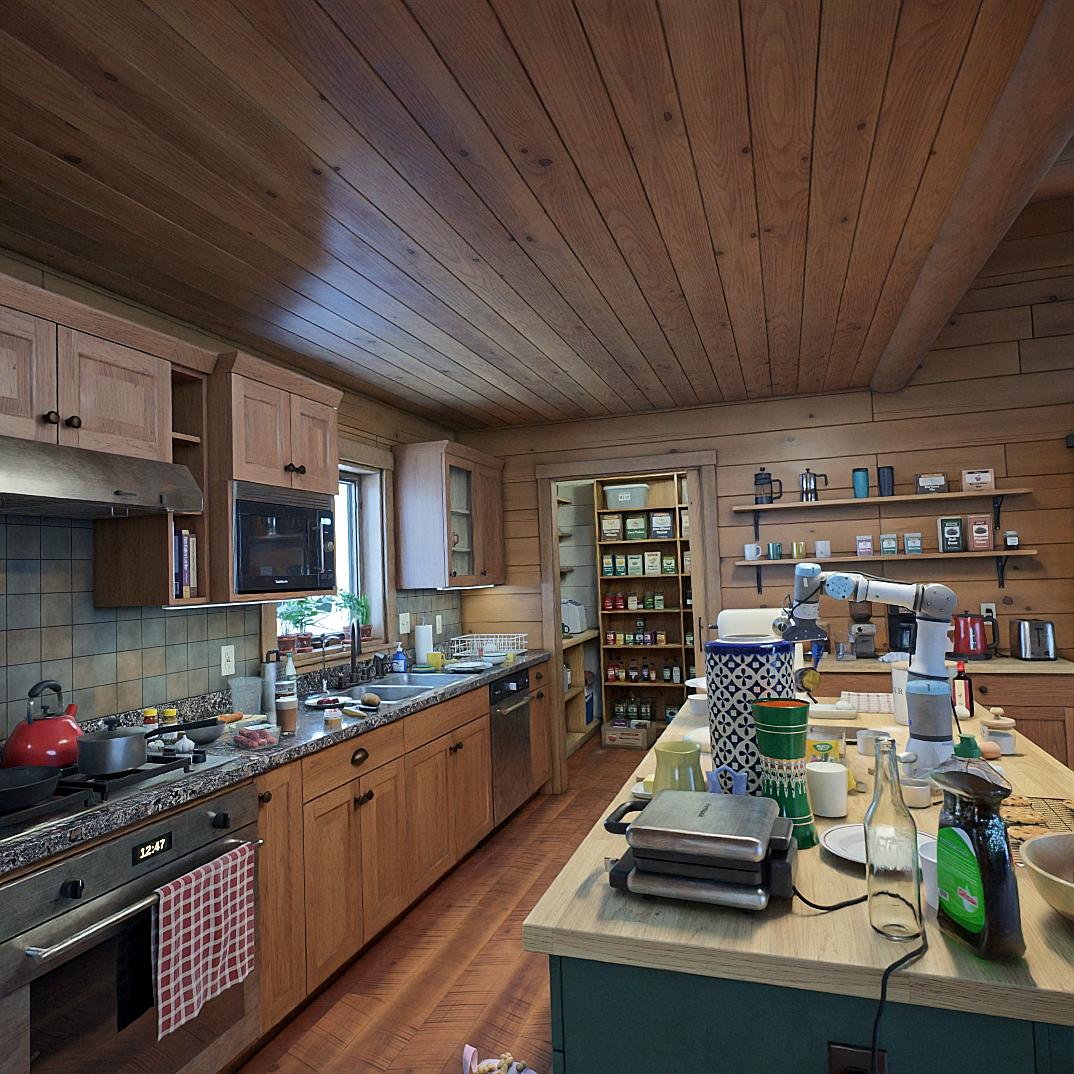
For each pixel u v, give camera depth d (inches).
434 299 105.61
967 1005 34.77
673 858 43.85
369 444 158.86
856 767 71.57
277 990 87.09
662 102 63.00
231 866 76.39
